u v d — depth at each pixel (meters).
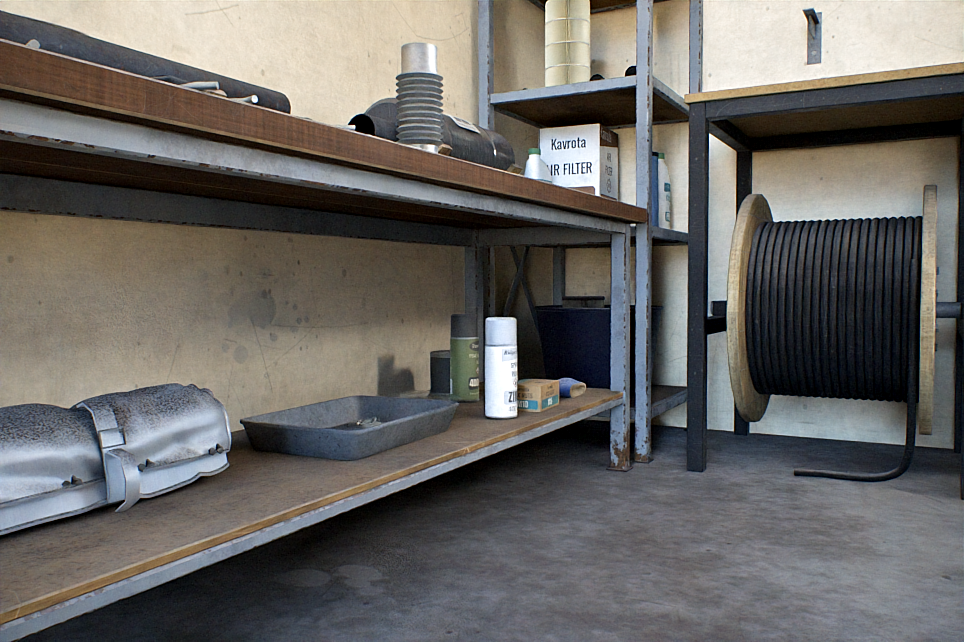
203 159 0.846
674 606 1.186
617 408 2.046
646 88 2.101
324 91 1.787
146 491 1.005
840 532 1.536
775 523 1.595
